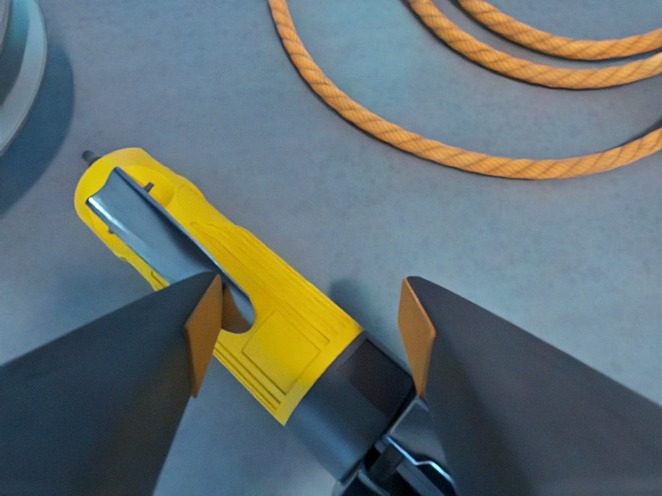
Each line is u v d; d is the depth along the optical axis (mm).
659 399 151
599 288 165
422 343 92
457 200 178
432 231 173
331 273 167
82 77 200
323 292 165
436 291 103
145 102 195
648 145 175
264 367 112
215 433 148
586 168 174
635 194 178
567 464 51
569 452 53
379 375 111
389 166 183
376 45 206
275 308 115
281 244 171
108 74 200
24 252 171
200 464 145
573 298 164
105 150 186
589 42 194
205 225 129
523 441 55
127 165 140
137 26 210
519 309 162
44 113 193
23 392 60
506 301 163
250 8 214
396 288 165
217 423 149
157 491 142
